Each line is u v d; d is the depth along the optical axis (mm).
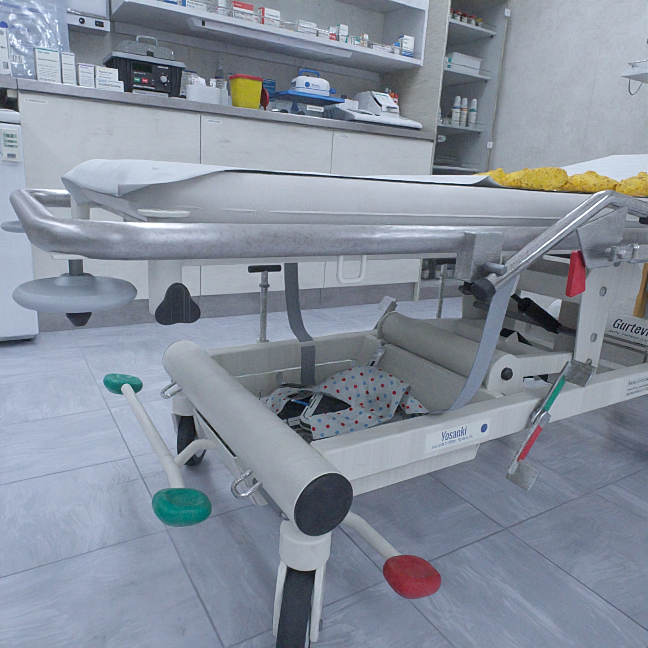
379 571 937
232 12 2391
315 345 1248
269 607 844
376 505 1128
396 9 3046
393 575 719
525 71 2982
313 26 2588
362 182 612
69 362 1840
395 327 1245
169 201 543
